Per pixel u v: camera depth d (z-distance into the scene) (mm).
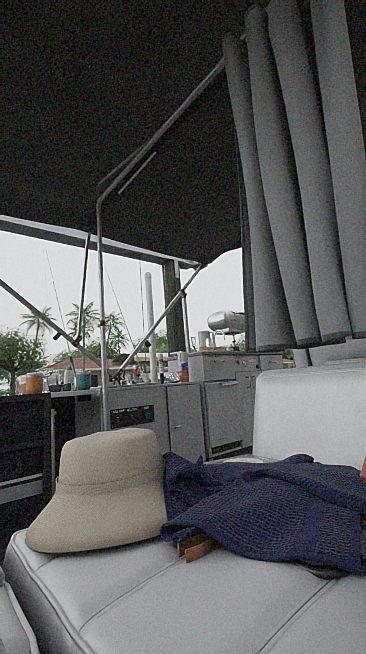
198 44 1369
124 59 1386
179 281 3774
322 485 465
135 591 340
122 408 2118
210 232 2953
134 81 1504
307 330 811
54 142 1790
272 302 902
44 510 521
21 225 2740
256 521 417
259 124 933
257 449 904
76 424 2313
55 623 324
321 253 783
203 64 1475
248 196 970
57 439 2247
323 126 920
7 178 2020
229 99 1673
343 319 737
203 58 1442
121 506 452
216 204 2521
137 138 1885
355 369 769
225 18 1276
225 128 1844
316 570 330
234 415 2713
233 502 471
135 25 1251
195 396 2516
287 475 507
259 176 965
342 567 322
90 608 322
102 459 484
